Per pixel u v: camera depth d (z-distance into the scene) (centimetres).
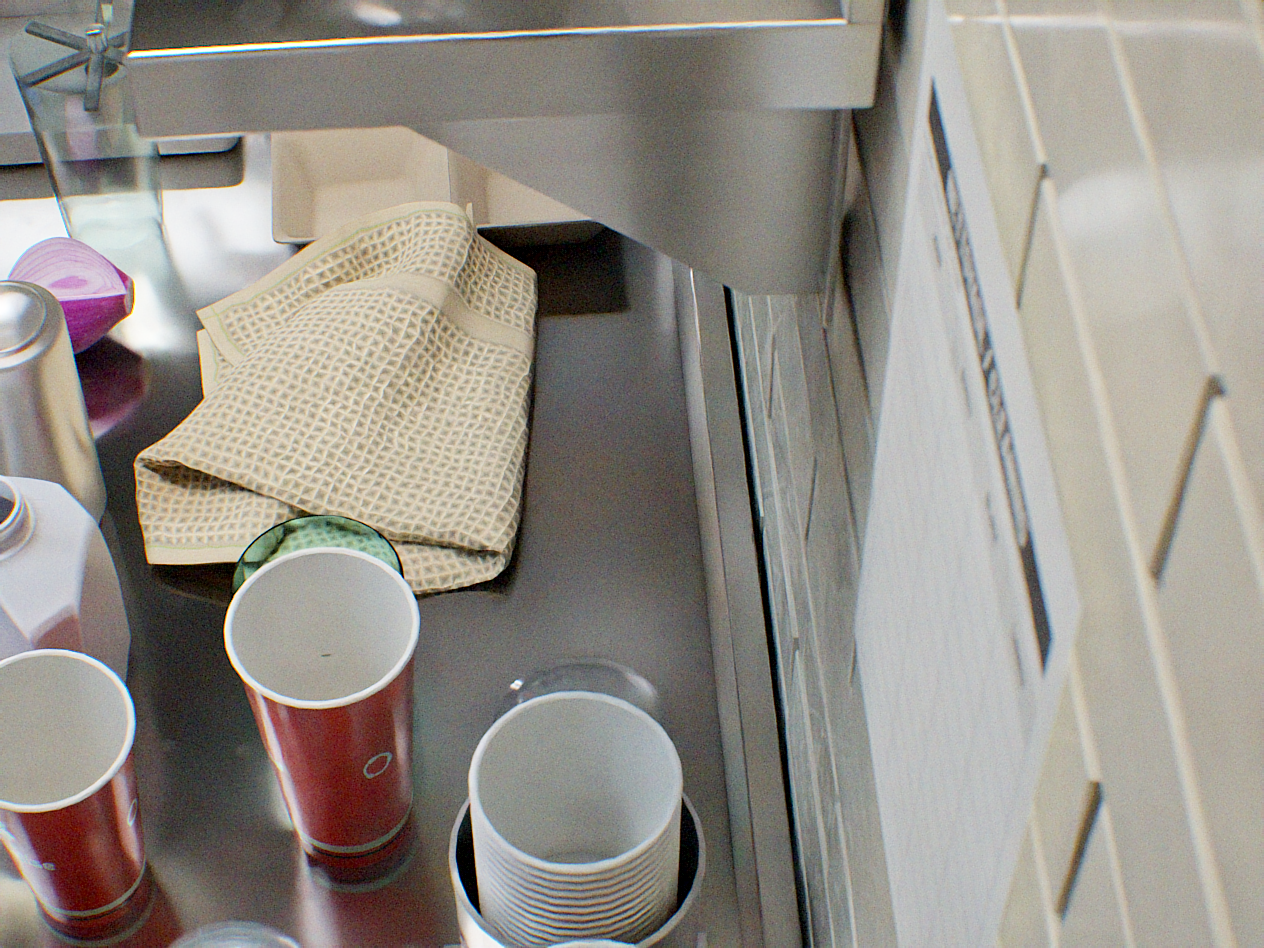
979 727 63.7
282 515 134.9
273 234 146.3
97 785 111.2
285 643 119.4
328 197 153.8
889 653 79.1
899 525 75.9
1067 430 54.1
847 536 91.7
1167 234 45.2
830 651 99.3
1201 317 43.8
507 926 102.0
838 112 83.0
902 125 75.7
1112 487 50.1
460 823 103.6
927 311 68.9
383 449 137.1
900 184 76.2
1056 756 56.6
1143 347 47.2
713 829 125.4
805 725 109.0
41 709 118.6
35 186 155.0
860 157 84.2
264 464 135.0
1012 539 58.4
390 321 140.2
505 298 144.9
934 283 67.5
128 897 121.4
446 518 134.5
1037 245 56.1
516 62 73.6
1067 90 52.4
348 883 123.4
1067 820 55.7
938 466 68.3
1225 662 42.3
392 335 139.9
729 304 137.1
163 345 146.3
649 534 137.3
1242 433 40.7
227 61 72.8
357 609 118.7
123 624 129.2
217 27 73.3
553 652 132.4
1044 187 55.3
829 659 99.7
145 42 72.9
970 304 62.3
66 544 119.9
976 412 62.3
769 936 110.3
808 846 109.3
